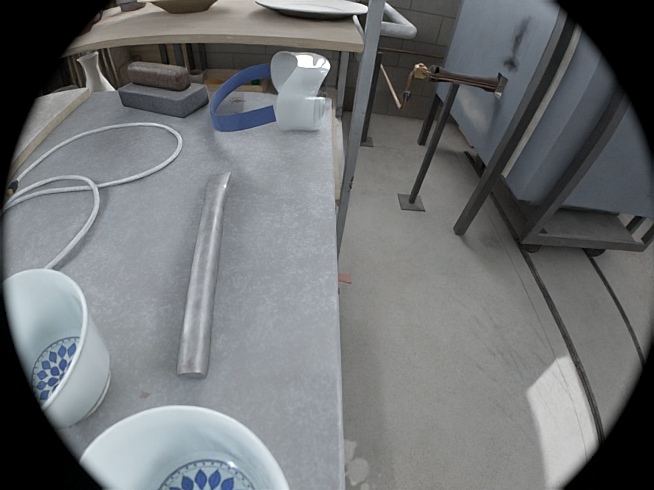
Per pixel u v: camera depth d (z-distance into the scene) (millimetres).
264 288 217
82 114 372
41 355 151
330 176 318
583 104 810
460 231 1513
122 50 1687
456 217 1626
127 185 278
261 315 203
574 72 808
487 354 1101
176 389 164
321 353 189
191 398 162
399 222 1550
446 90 1673
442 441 886
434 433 901
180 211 261
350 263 1334
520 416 949
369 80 541
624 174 1011
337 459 150
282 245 246
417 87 2237
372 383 995
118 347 175
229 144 341
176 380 168
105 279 207
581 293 1350
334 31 542
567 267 1460
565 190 1024
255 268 228
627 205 1142
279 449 151
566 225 1298
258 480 128
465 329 1167
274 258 236
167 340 183
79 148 315
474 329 1170
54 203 252
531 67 954
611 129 816
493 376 1043
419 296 1252
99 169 291
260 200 281
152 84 367
